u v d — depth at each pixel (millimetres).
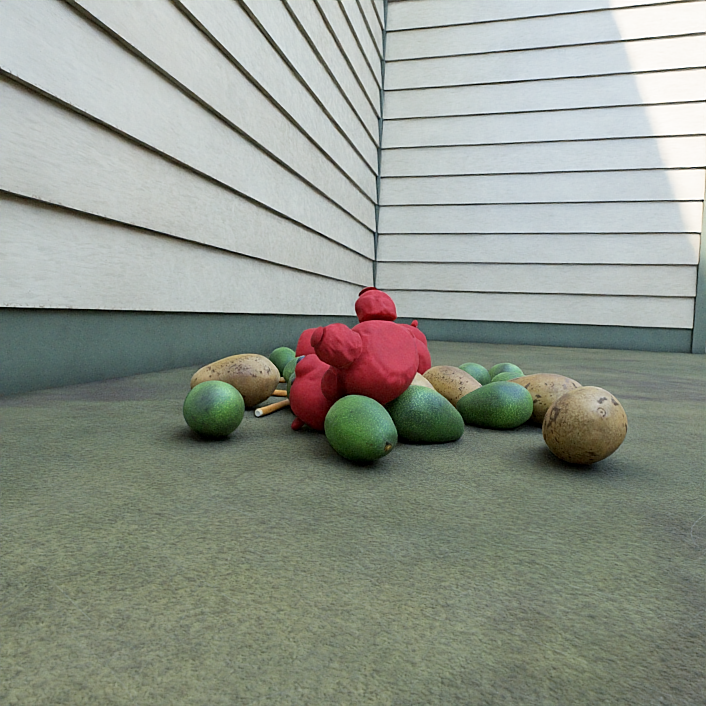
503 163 2697
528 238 2692
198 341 1182
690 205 2508
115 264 906
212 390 497
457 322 2799
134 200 940
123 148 918
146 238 991
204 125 1161
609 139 2580
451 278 2792
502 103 2684
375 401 463
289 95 1606
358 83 2403
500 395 602
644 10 2516
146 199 973
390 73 2819
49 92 750
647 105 2533
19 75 703
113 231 904
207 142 1170
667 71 2506
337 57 2063
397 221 2847
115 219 890
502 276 2729
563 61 2608
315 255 1920
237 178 1305
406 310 2857
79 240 829
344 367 476
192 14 1082
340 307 2269
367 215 2672
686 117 2491
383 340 495
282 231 1617
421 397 519
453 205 2778
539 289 2682
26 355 746
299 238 1762
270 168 1510
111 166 886
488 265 2748
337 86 2097
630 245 2576
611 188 2582
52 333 787
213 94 1177
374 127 2723
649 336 2577
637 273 2576
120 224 922
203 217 1167
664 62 2498
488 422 610
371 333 492
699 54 2464
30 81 720
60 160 781
